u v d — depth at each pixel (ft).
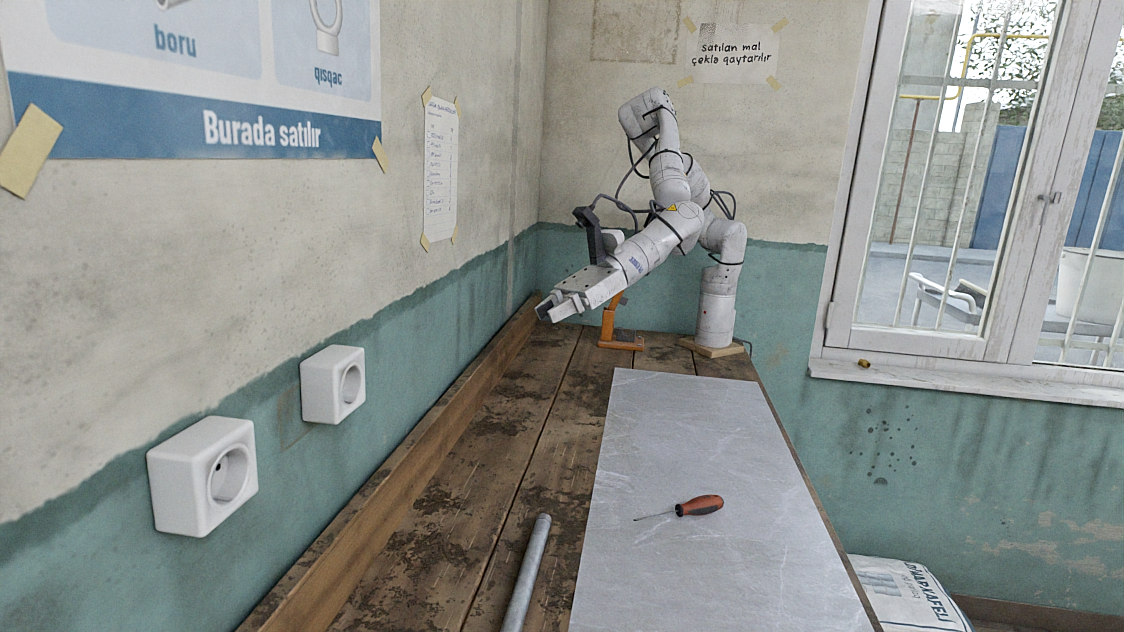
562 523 2.671
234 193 1.512
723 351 5.089
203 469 1.312
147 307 1.277
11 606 1.046
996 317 5.699
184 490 1.307
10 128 0.972
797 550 2.577
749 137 5.352
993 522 5.890
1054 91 5.186
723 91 5.291
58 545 1.123
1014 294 5.627
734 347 5.173
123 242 1.203
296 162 1.763
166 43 1.258
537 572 2.308
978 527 5.923
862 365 5.839
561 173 5.661
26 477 1.051
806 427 5.923
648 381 4.422
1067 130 5.279
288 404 1.838
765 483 3.104
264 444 1.735
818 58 5.123
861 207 5.632
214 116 1.414
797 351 5.754
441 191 3.004
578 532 2.614
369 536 2.290
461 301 3.530
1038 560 5.919
